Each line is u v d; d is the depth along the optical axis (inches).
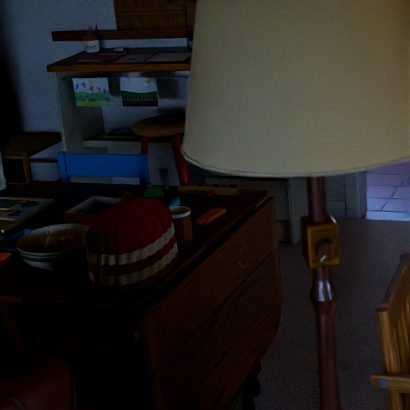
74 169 148.26
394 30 56.03
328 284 65.53
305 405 136.89
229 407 138.27
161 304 104.07
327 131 55.13
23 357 65.99
